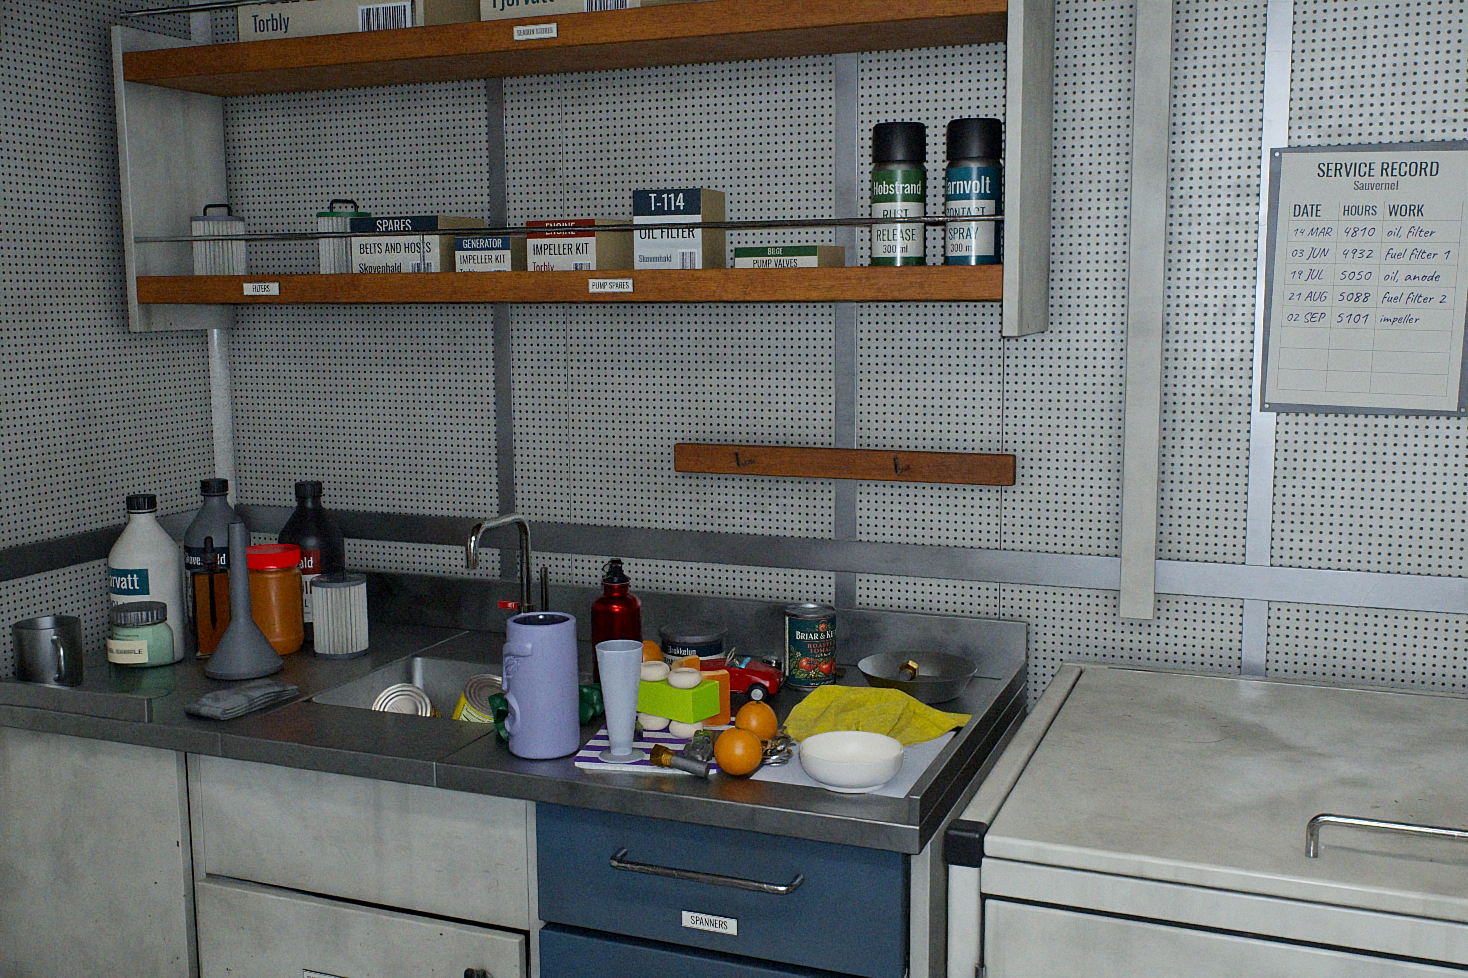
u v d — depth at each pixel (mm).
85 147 2095
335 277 2008
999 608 1934
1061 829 1289
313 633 2153
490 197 2139
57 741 1854
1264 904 1195
